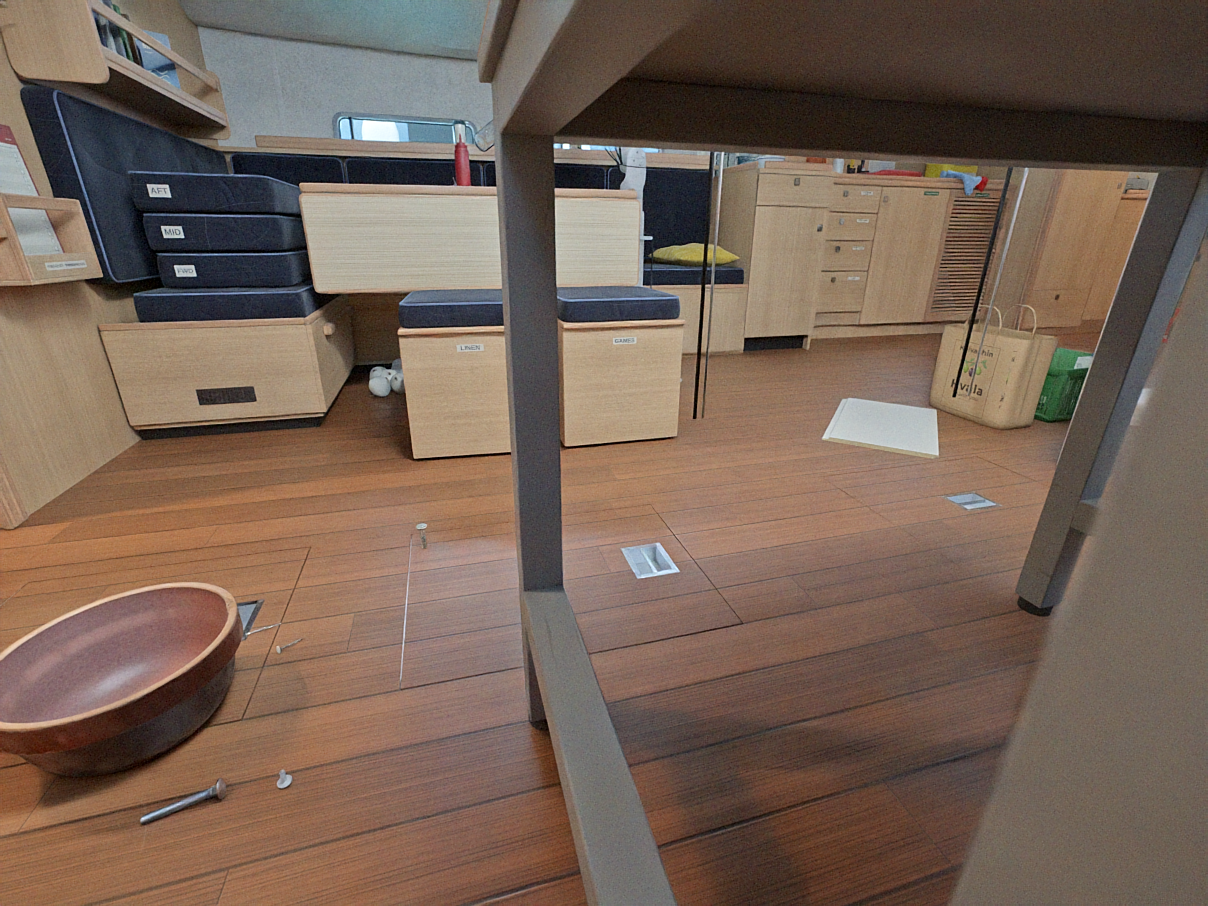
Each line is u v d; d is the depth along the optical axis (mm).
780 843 580
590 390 1589
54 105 1362
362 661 825
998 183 3320
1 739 567
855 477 1466
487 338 1460
